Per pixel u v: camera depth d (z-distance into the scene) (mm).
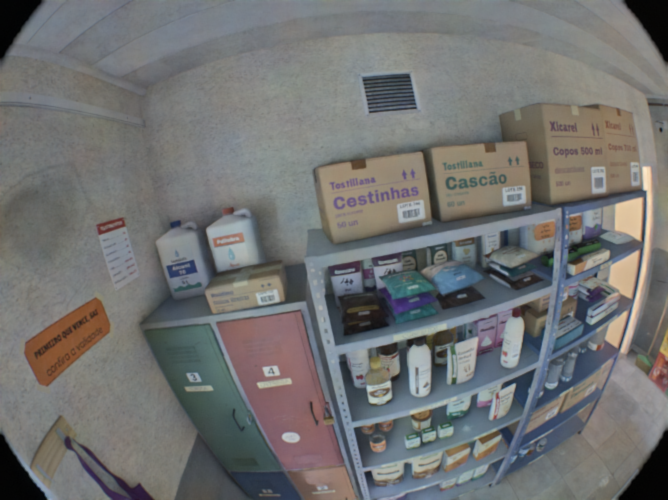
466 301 878
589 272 864
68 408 390
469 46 1009
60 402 371
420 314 876
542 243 1110
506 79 1055
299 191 1137
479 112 1094
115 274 758
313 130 1080
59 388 389
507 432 1293
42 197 451
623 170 817
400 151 1123
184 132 1037
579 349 1252
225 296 813
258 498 1095
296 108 1053
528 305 1187
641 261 900
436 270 962
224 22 693
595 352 1181
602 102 1084
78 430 388
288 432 943
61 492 165
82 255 610
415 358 944
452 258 1255
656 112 966
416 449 1068
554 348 968
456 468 1180
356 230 846
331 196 812
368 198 828
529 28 794
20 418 196
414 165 826
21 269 359
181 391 870
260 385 874
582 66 1022
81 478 290
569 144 781
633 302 966
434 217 943
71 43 385
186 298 1000
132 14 445
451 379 998
